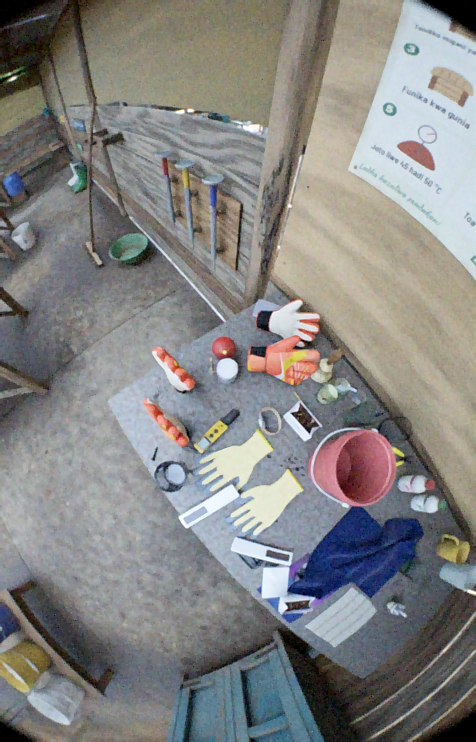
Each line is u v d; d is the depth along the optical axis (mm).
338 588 493
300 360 662
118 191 1807
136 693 636
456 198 224
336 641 425
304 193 504
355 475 598
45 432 1361
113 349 1592
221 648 920
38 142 2514
